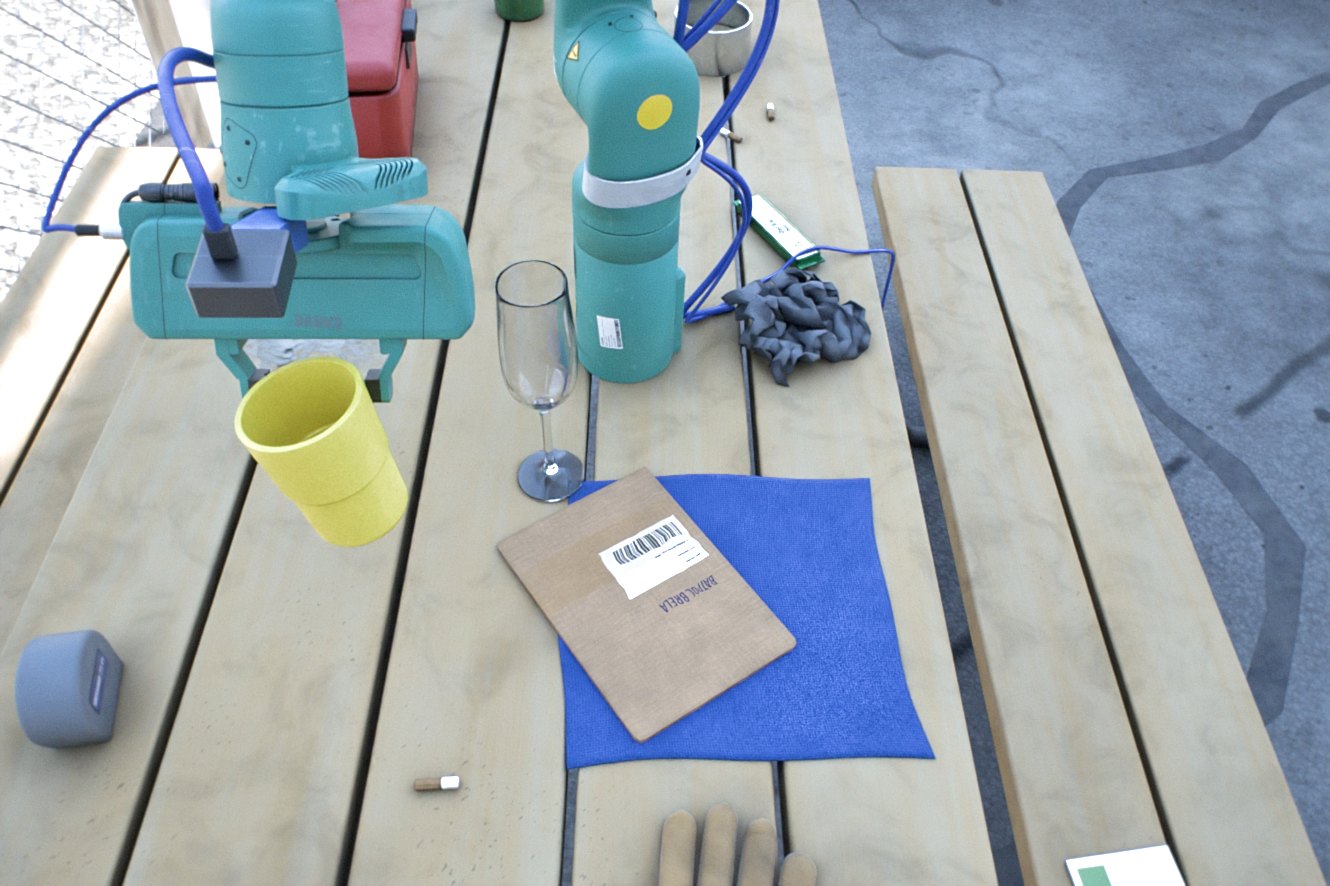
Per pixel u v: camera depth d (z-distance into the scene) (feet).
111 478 2.989
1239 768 3.578
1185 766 3.578
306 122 1.908
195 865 2.295
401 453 3.087
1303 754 5.240
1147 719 3.689
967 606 4.071
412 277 2.100
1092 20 10.243
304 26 1.847
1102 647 3.876
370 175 1.900
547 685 2.612
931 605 2.804
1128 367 7.035
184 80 2.048
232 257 1.688
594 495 2.985
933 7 10.291
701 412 3.234
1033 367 4.838
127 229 2.051
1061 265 5.333
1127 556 4.152
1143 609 3.991
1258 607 5.812
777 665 2.668
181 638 2.661
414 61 4.252
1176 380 6.973
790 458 3.125
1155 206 8.251
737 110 4.358
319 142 1.931
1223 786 3.534
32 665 2.326
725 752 2.508
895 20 10.087
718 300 3.576
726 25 4.669
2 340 4.729
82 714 2.332
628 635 2.694
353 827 2.433
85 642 2.389
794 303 3.426
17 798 2.376
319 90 1.905
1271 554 6.052
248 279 1.667
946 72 9.480
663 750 2.506
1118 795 3.503
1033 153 8.674
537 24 4.775
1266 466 6.499
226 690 2.572
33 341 4.731
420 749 2.491
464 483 3.021
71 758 2.443
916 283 5.200
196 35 5.952
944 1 10.383
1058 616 3.958
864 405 3.277
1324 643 5.671
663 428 3.186
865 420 3.236
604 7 2.637
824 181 4.049
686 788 2.451
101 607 2.712
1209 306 7.481
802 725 2.560
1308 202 8.368
